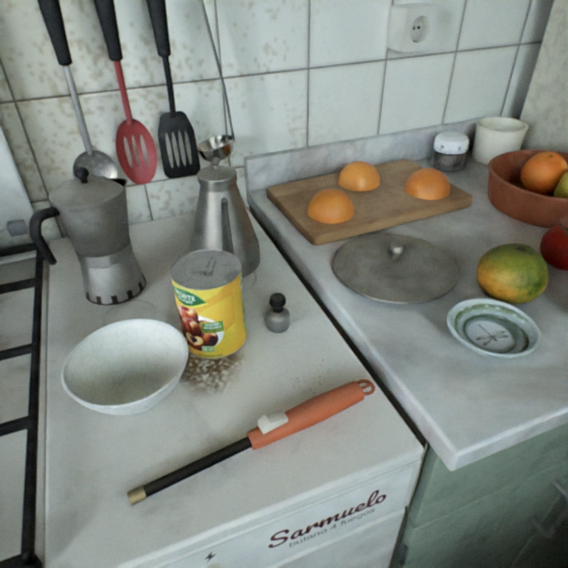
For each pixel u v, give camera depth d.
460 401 0.452
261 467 0.420
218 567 0.402
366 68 0.812
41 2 0.563
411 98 0.879
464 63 0.879
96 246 0.561
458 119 0.947
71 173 0.728
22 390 0.506
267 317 0.558
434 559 0.632
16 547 0.374
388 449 0.433
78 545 0.368
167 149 0.762
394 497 0.468
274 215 0.764
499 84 0.936
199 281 0.480
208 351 0.522
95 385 0.467
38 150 0.692
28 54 0.623
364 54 0.796
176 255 0.707
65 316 0.596
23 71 0.632
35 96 0.653
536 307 0.563
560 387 0.463
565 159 0.807
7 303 0.630
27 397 0.498
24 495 0.380
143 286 0.636
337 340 0.551
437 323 0.544
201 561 0.393
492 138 0.874
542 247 0.623
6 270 0.694
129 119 0.672
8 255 0.692
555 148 0.888
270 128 0.808
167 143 0.757
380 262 0.614
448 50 0.852
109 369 0.487
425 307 0.568
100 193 0.535
